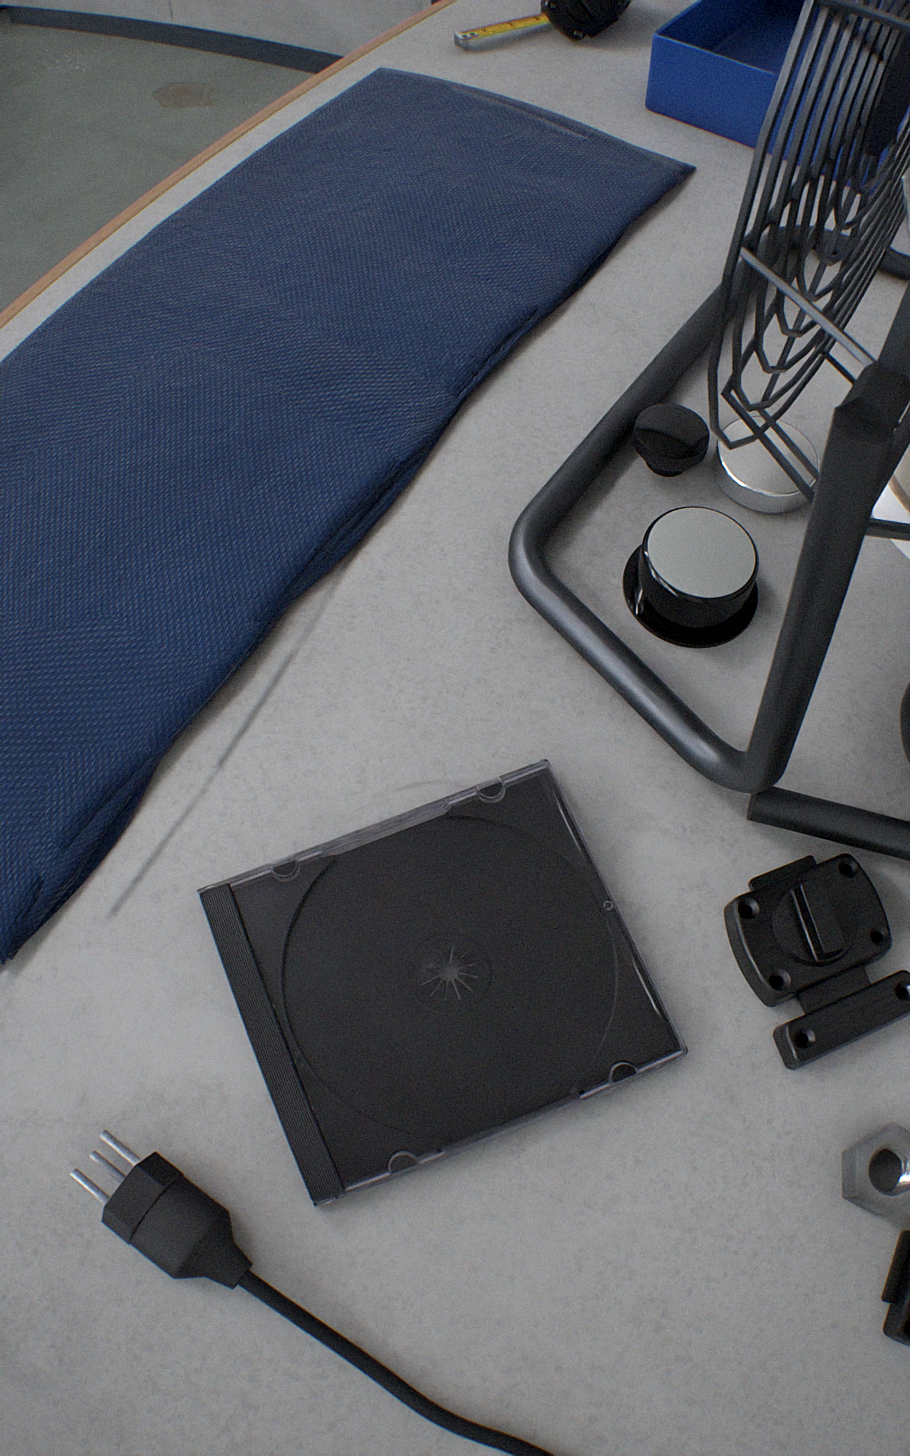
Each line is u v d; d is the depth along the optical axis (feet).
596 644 1.418
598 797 1.375
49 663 1.422
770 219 0.875
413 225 1.838
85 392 1.653
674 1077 1.216
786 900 1.261
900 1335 1.027
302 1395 1.038
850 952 1.240
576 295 1.794
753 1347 1.064
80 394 1.651
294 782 1.381
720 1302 1.091
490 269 1.787
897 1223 1.125
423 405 1.639
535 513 1.510
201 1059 1.219
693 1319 1.083
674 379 1.660
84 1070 1.207
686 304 1.790
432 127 1.998
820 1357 1.053
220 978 1.265
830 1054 1.224
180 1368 1.046
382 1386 1.033
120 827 1.342
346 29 5.826
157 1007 1.246
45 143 6.128
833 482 0.808
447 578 1.520
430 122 2.009
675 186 1.962
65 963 1.267
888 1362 1.044
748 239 0.858
